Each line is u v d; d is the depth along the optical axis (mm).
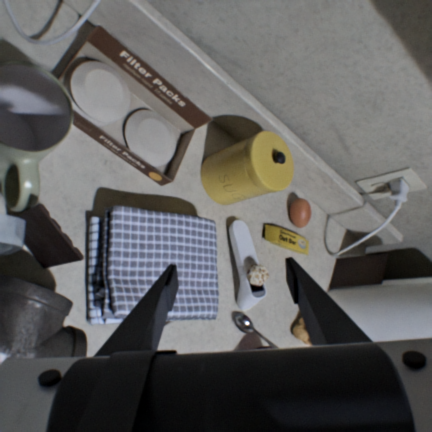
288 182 645
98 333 541
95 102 549
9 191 467
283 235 775
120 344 153
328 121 707
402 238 931
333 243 908
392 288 759
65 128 442
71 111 437
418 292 710
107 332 549
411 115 641
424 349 111
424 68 559
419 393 94
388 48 549
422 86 587
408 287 737
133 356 90
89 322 525
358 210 862
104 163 587
